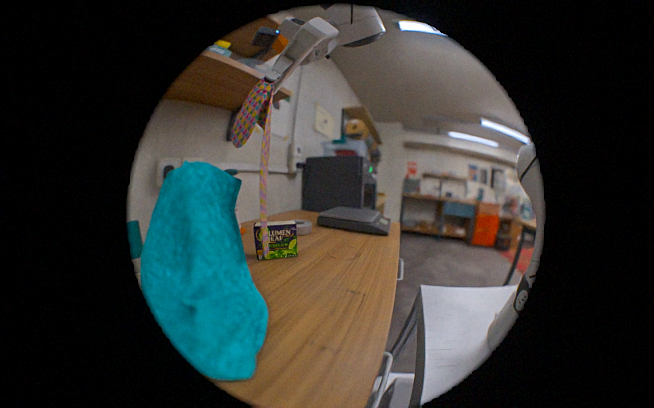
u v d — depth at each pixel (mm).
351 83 1418
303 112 830
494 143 1711
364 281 232
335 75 1107
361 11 92
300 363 90
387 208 2743
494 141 1742
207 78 182
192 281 81
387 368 144
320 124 1022
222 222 146
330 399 54
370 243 399
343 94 1338
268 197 703
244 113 155
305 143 914
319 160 863
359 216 517
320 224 540
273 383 62
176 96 172
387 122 2520
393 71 1063
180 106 216
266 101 170
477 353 99
